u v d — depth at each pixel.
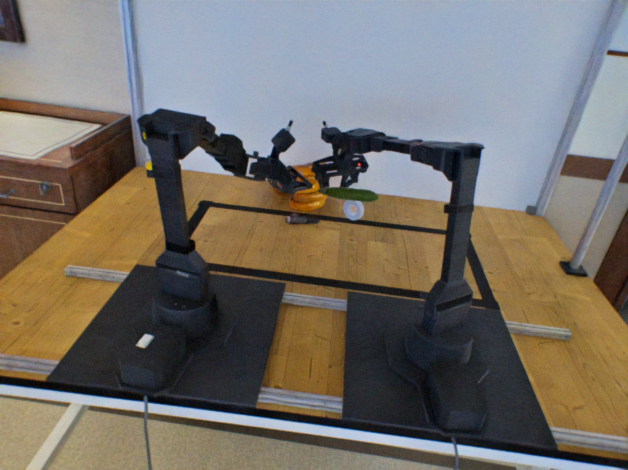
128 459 1.573
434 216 1.638
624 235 1.816
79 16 1.691
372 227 1.521
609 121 1.635
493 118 1.597
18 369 0.875
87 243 1.276
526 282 1.322
